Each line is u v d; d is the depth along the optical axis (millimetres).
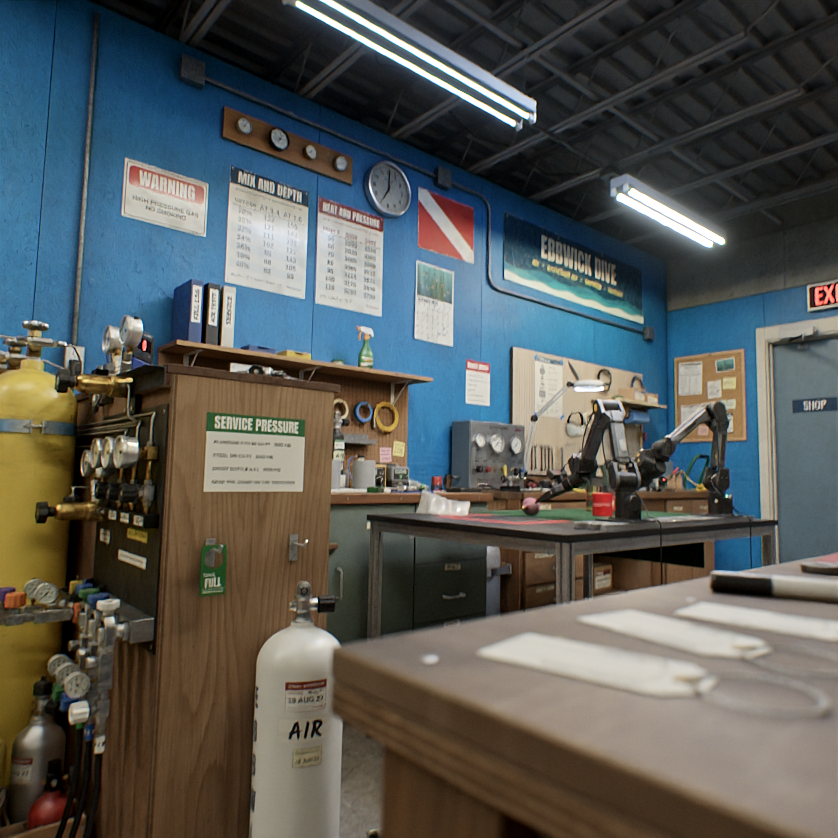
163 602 1296
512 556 3329
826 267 4646
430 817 317
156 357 2731
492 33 3312
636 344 5230
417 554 2747
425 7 3143
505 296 4214
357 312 3429
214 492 1378
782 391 4881
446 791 310
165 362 2731
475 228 4063
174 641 1306
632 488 2053
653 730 254
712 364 5223
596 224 5731
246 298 3016
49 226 2494
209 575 1333
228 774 1363
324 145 3351
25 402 1645
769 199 4431
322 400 1567
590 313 4832
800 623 446
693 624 442
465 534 2071
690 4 3014
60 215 2522
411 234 3710
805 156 4494
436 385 3770
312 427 1544
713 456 2491
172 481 1321
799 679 323
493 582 3230
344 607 2493
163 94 2815
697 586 601
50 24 2537
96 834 1490
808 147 3734
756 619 456
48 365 2465
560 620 446
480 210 4103
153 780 1265
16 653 1599
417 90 3784
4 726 1575
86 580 1643
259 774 1278
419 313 3708
